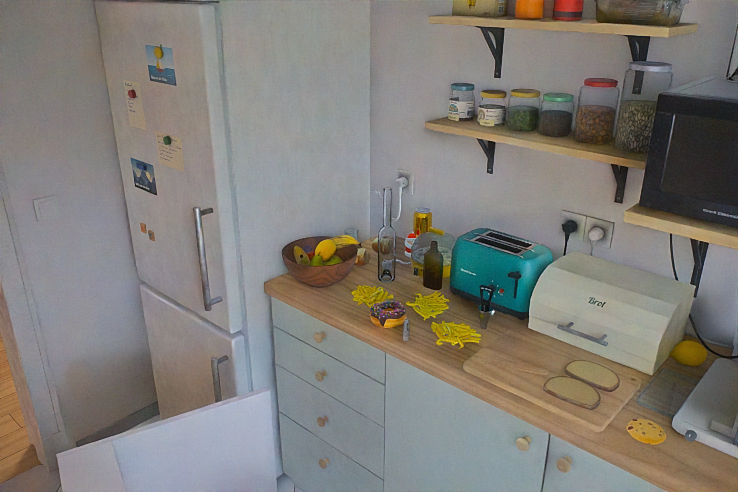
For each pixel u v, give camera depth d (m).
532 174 1.920
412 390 1.712
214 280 1.998
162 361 2.459
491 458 1.583
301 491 2.389
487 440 1.574
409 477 1.832
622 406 1.419
